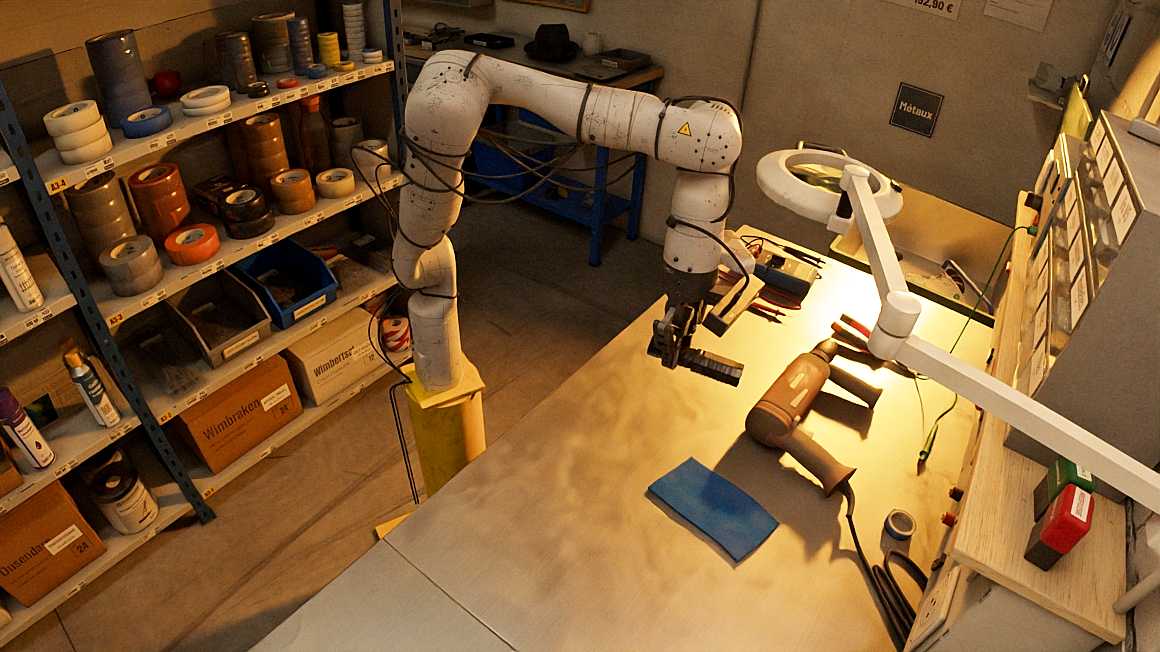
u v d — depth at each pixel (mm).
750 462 927
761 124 2458
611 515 844
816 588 759
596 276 2871
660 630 713
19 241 1284
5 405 1113
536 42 2598
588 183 3212
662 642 701
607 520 837
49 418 1370
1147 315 394
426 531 808
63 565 1371
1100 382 443
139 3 1289
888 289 436
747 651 692
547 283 2808
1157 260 372
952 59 1859
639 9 2518
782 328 1193
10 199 1227
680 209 724
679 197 720
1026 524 462
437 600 731
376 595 729
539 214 3317
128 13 1279
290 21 1413
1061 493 421
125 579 1542
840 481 850
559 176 3247
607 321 2609
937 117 1993
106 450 1580
